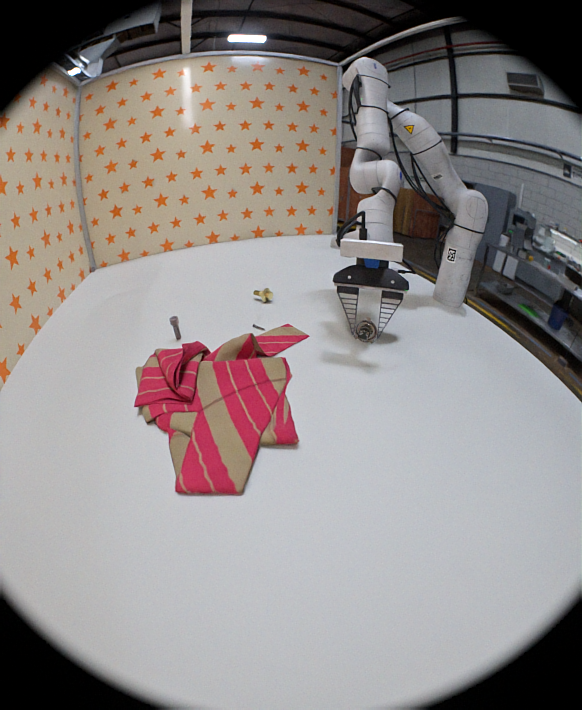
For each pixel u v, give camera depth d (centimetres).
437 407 34.1
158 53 353.4
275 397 35.4
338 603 15.2
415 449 28.7
